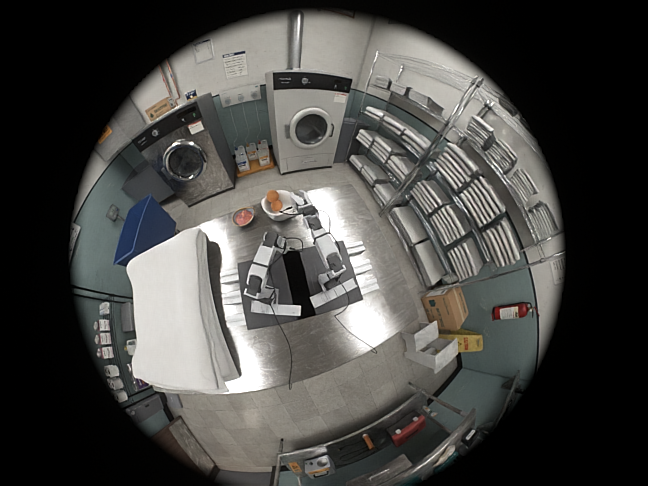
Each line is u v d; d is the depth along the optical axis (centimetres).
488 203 48.6
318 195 61.1
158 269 33.8
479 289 86.4
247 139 170.7
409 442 43.2
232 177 162.1
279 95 76.3
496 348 53.9
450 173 69.5
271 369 35.1
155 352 20.9
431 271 125.9
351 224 57.3
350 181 192.8
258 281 24.1
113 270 55.1
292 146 142.6
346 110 168.3
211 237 48.5
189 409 58.0
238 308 41.0
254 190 168.1
